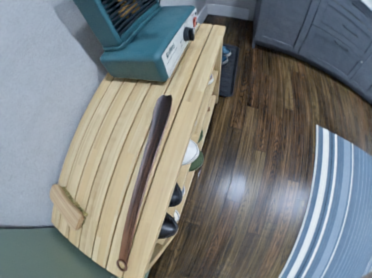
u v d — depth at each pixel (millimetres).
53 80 264
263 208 675
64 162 340
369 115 674
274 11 614
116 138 337
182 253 656
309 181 669
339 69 686
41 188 284
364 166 578
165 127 311
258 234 635
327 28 472
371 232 348
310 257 505
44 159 292
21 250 117
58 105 306
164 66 308
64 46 251
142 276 231
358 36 307
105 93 390
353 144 658
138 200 282
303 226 591
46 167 301
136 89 375
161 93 358
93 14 194
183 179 500
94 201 296
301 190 664
